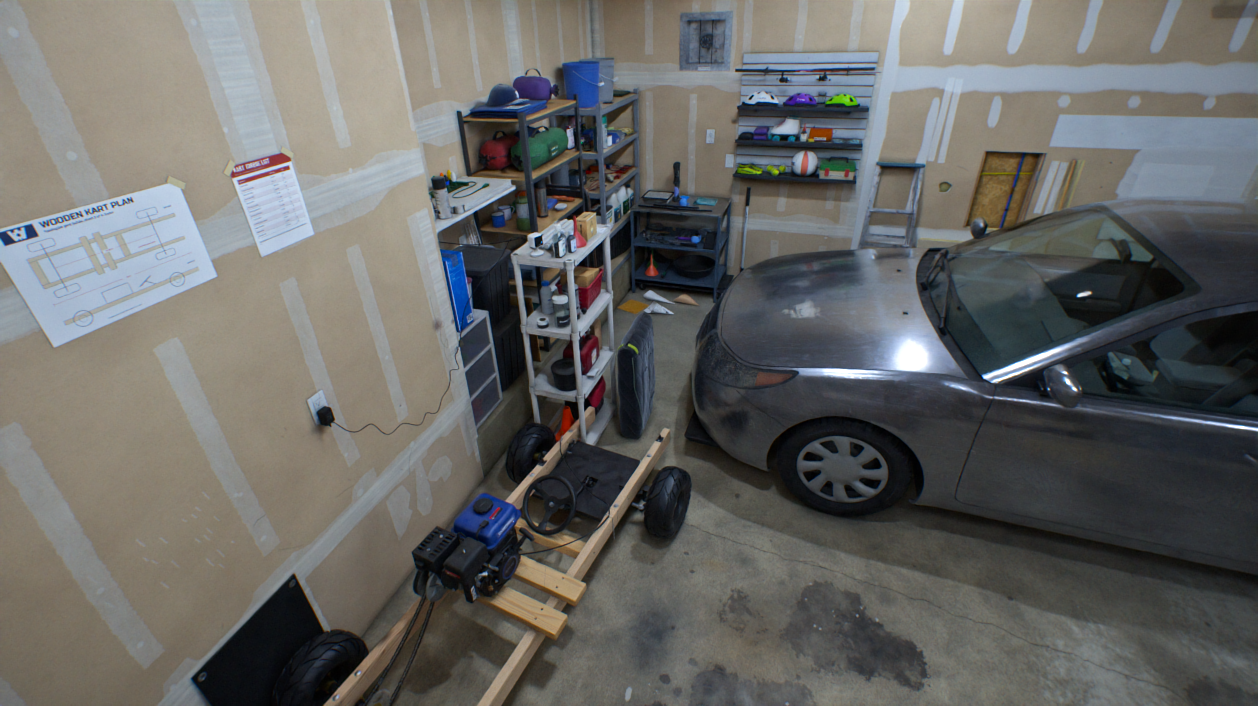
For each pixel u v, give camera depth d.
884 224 4.825
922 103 4.317
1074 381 2.116
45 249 1.286
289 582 2.071
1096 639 2.377
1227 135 3.819
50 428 1.344
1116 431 2.265
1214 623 2.420
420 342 2.593
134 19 1.385
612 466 3.081
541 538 2.575
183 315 1.593
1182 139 3.907
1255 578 2.596
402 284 2.424
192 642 1.757
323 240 2.005
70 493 1.400
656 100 4.970
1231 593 2.536
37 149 1.250
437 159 3.213
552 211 3.916
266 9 1.692
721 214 4.767
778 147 4.799
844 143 4.417
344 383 2.194
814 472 2.931
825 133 4.521
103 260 1.394
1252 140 3.789
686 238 5.156
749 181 5.034
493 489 3.241
